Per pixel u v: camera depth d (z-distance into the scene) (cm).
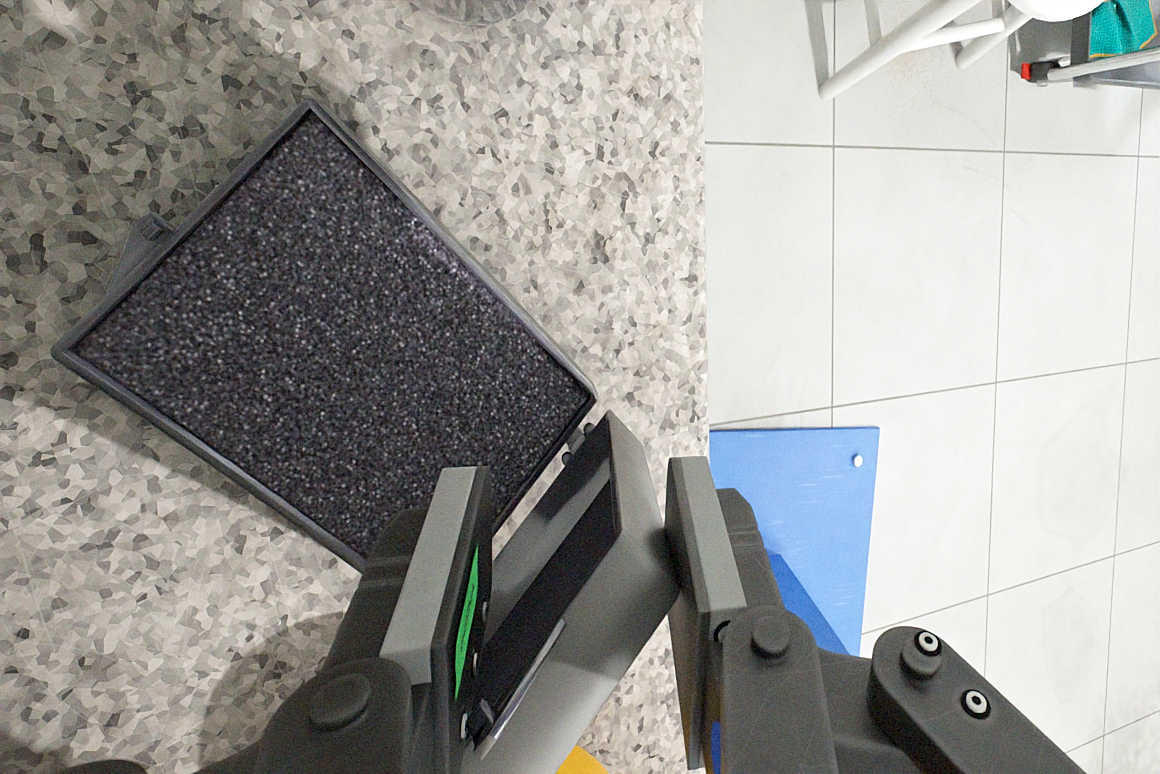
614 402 19.9
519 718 9.4
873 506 132.4
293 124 15.0
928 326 133.0
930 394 135.1
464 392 17.2
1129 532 164.8
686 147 19.9
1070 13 82.4
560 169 18.6
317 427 15.9
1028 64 131.6
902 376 131.8
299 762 6.2
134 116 14.9
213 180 15.5
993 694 8.0
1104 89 145.3
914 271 130.2
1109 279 152.3
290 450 15.8
